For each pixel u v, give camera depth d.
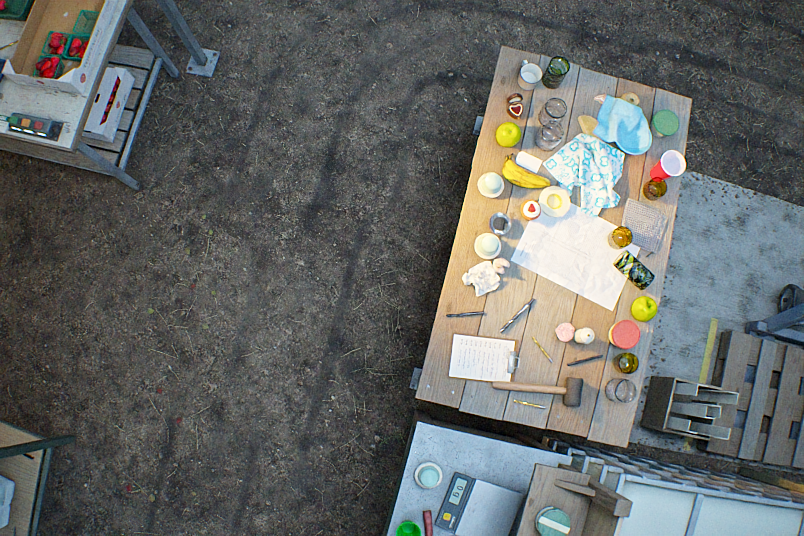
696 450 3.136
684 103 2.555
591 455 2.520
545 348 2.425
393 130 3.371
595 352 2.422
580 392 2.350
